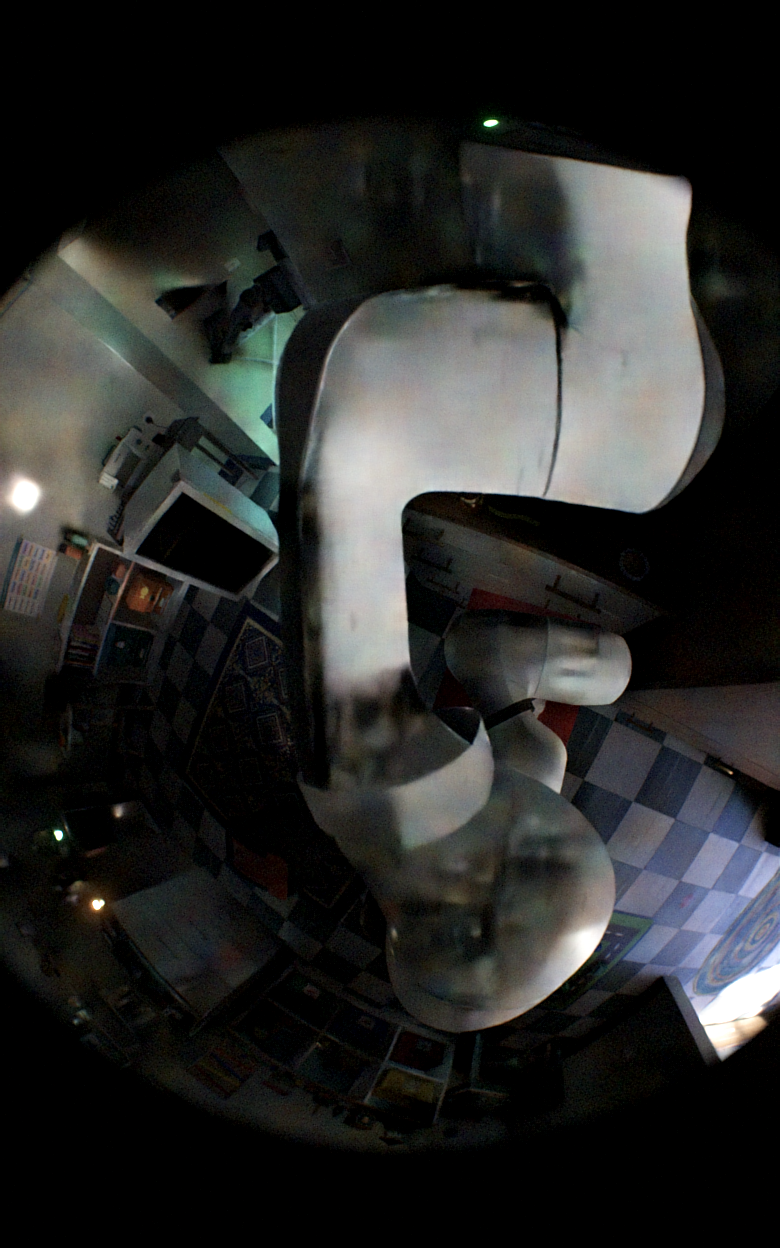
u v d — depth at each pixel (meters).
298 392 0.081
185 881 1.301
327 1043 0.654
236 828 1.037
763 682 0.233
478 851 0.080
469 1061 0.715
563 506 0.556
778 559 0.241
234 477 2.160
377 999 1.061
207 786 1.651
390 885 0.083
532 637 0.346
